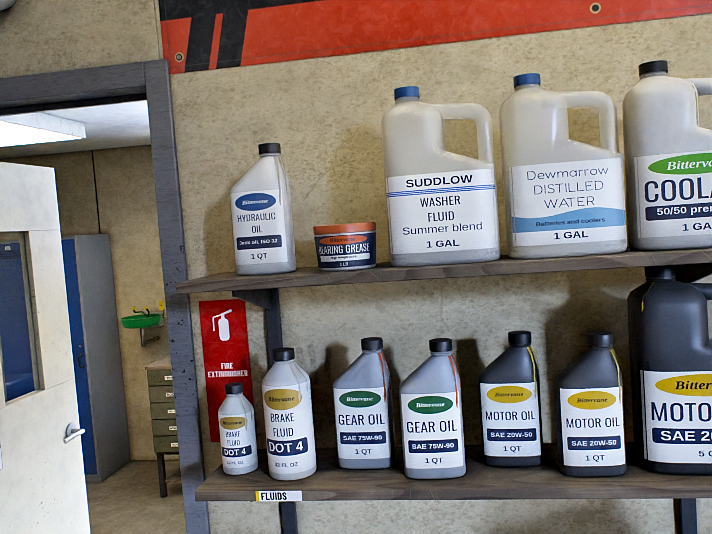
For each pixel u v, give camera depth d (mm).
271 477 1187
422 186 1094
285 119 1343
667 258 1004
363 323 1348
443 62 1288
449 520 1350
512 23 1261
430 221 1096
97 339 4916
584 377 1074
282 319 1374
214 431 1412
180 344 1400
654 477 1067
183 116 1376
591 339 1087
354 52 1311
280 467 1163
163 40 1369
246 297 1201
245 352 1389
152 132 1376
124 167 5120
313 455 1188
